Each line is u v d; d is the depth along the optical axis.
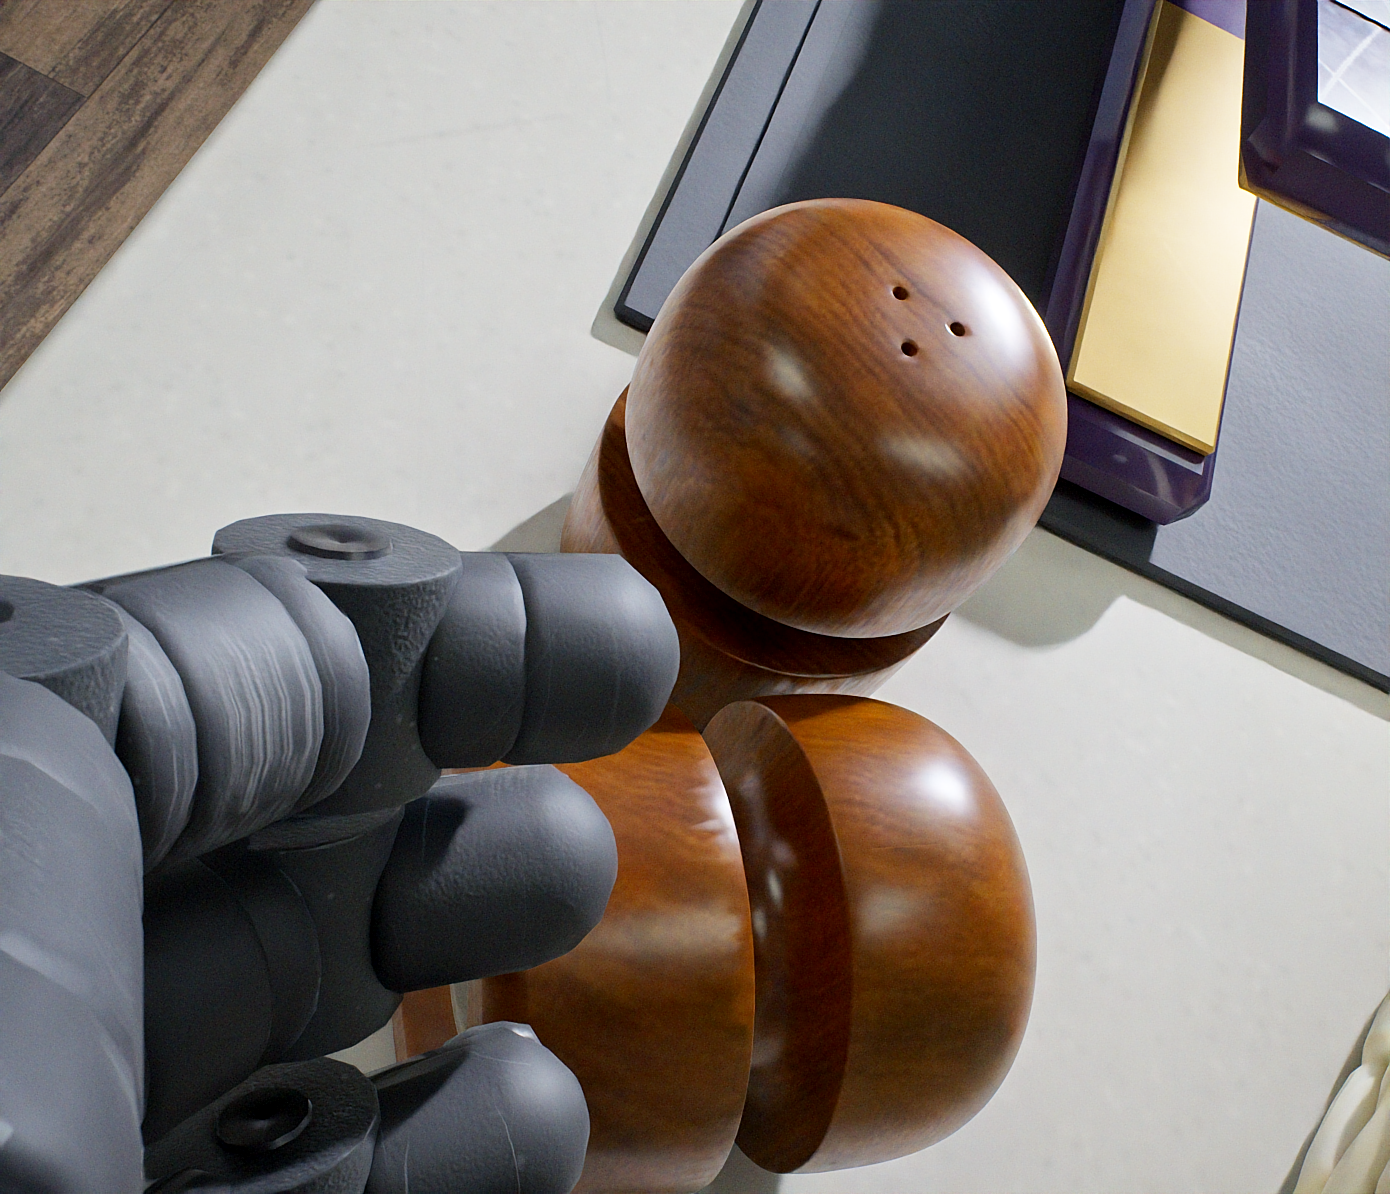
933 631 0.206
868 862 0.159
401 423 0.223
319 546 0.103
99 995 0.060
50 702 0.077
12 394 0.206
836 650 0.200
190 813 0.090
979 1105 0.170
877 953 0.157
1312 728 0.254
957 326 0.179
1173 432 0.247
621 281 0.248
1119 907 0.227
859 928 0.157
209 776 0.089
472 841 0.119
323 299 0.228
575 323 0.241
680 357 0.177
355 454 0.218
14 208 1.286
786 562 0.177
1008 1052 0.167
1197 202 0.273
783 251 0.178
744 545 0.177
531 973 0.145
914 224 0.186
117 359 0.213
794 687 0.199
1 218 1.278
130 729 0.085
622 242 0.251
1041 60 0.301
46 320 1.251
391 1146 0.119
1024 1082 0.210
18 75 1.342
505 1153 0.121
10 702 0.074
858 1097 0.160
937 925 0.160
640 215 0.255
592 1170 0.153
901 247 0.182
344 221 0.235
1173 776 0.240
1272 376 0.283
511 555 0.111
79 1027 0.056
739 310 0.174
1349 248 0.306
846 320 0.174
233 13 1.447
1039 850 0.227
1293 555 0.265
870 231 0.182
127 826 0.075
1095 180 0.274
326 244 0.232
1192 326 0.259
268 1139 0.116
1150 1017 0.221
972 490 0.174
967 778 0.170
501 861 0.119
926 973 0.159
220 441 0.212
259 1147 0.116
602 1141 0.150
